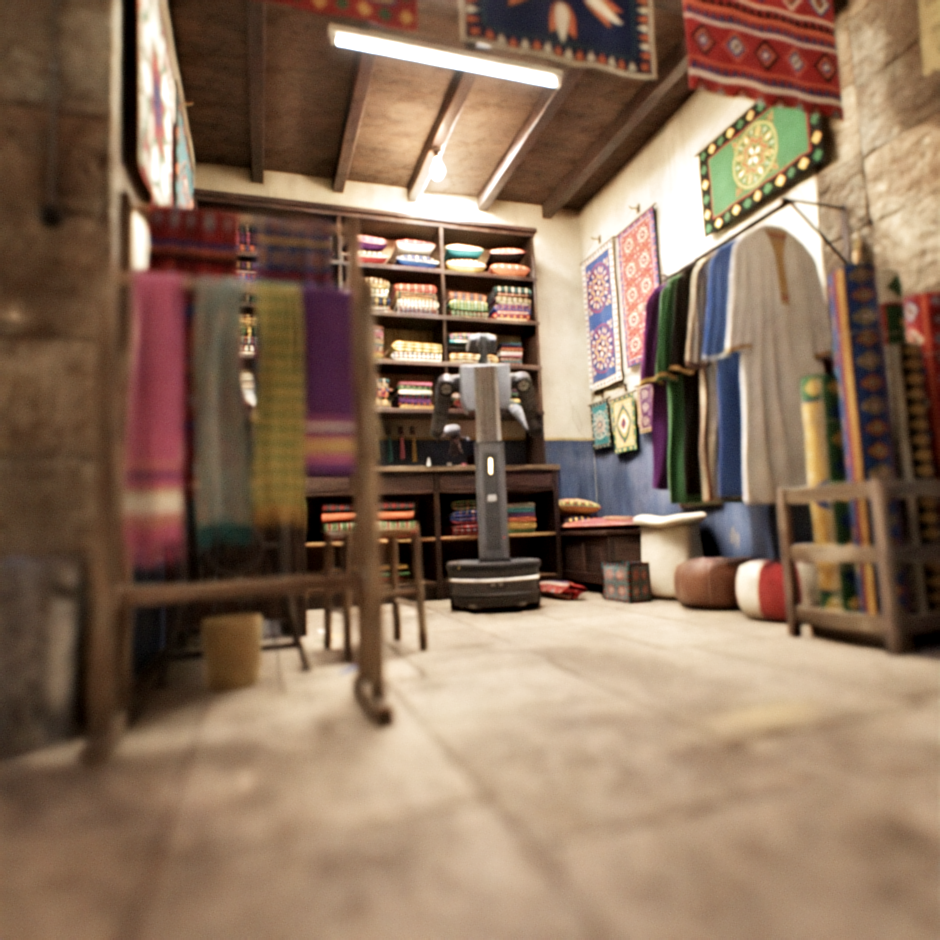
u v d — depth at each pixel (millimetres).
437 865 863
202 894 817
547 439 4951
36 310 1746
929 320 2280
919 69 2551
